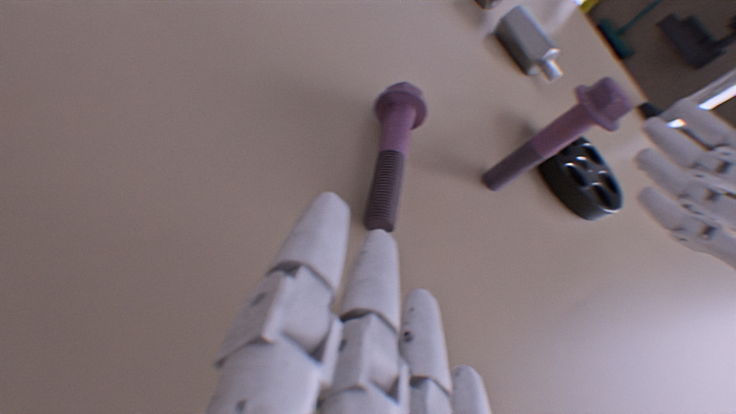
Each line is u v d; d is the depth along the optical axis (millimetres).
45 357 90
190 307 111
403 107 185
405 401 70
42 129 114
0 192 101
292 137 165
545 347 183
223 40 173
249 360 51
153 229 116
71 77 127
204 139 142
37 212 103
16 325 90
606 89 170
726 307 331
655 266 296
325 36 217
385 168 165
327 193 92
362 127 194
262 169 149
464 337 160
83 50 134
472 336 162
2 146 107
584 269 238
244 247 129
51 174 109
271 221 139
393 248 104
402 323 99
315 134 173
